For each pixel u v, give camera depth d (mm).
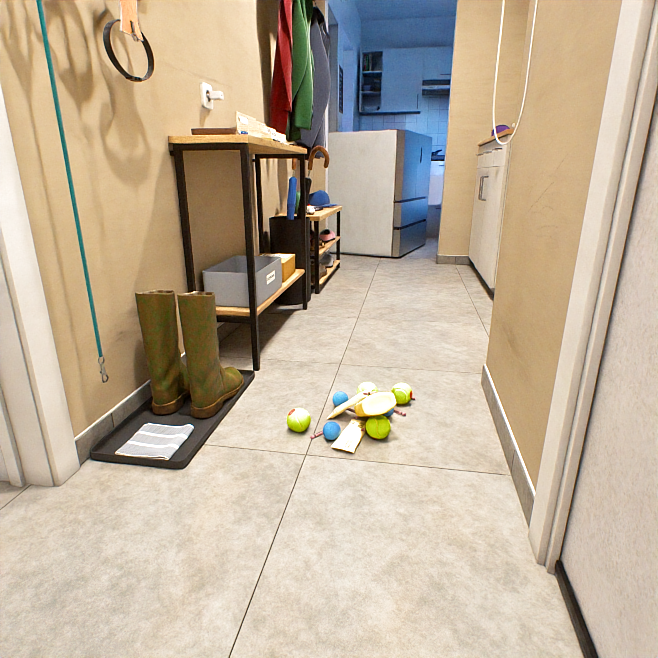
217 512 981
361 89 6029
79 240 1021
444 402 1454
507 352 1246
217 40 1791
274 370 1691
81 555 870
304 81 2522
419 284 3013
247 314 1648
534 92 1114
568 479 765
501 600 778
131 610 760
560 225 868
